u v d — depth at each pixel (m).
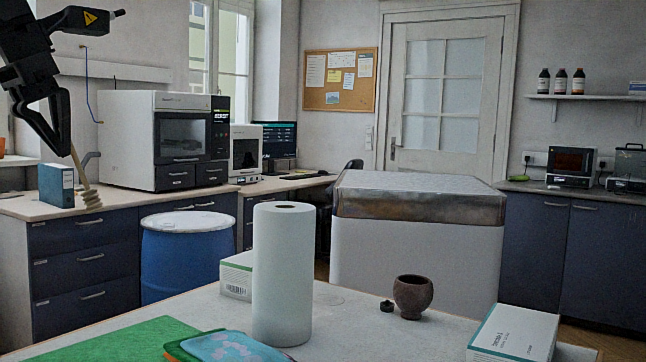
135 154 2.969
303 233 0.931
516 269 3.357
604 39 3.491
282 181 4.070
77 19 0.562
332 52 4.714
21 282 2.351
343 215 2.100
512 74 3.833
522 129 3.858
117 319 1.044
